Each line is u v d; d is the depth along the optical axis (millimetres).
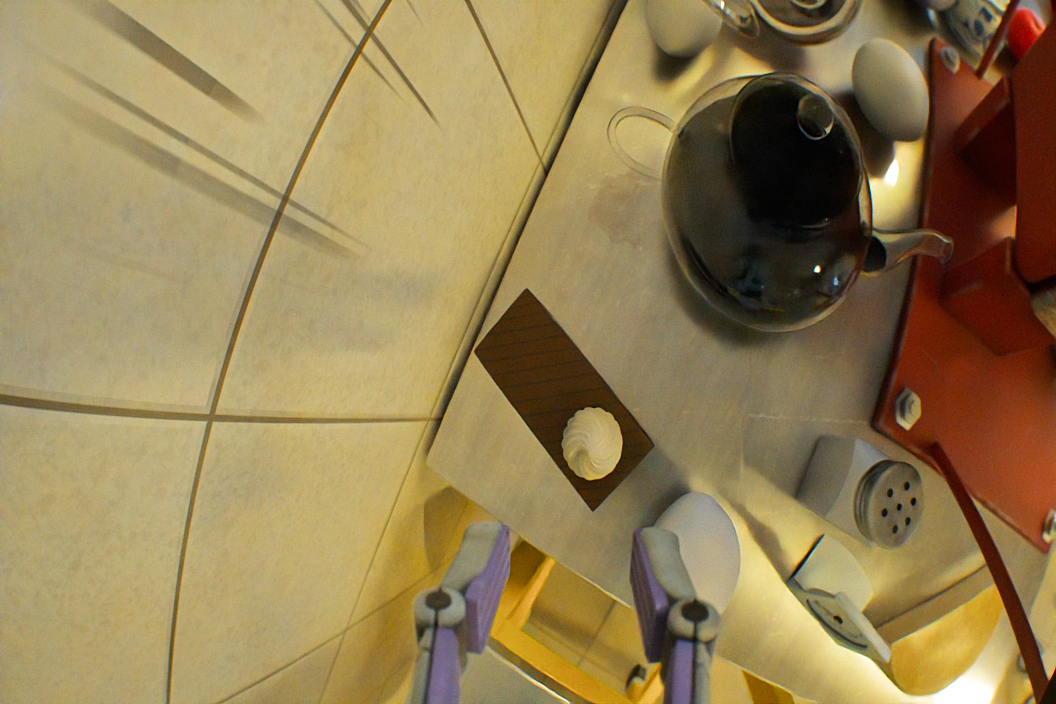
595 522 287
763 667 234
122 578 112
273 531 203
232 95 107
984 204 202
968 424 195
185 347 124
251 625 204
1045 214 99
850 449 195
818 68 274
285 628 241
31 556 70
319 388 204
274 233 146
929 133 229
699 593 205
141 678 125
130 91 76
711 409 275
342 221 177
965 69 211
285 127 132
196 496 146
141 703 124
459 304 308
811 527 241
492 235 313
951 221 214
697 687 58
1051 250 95
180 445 133
